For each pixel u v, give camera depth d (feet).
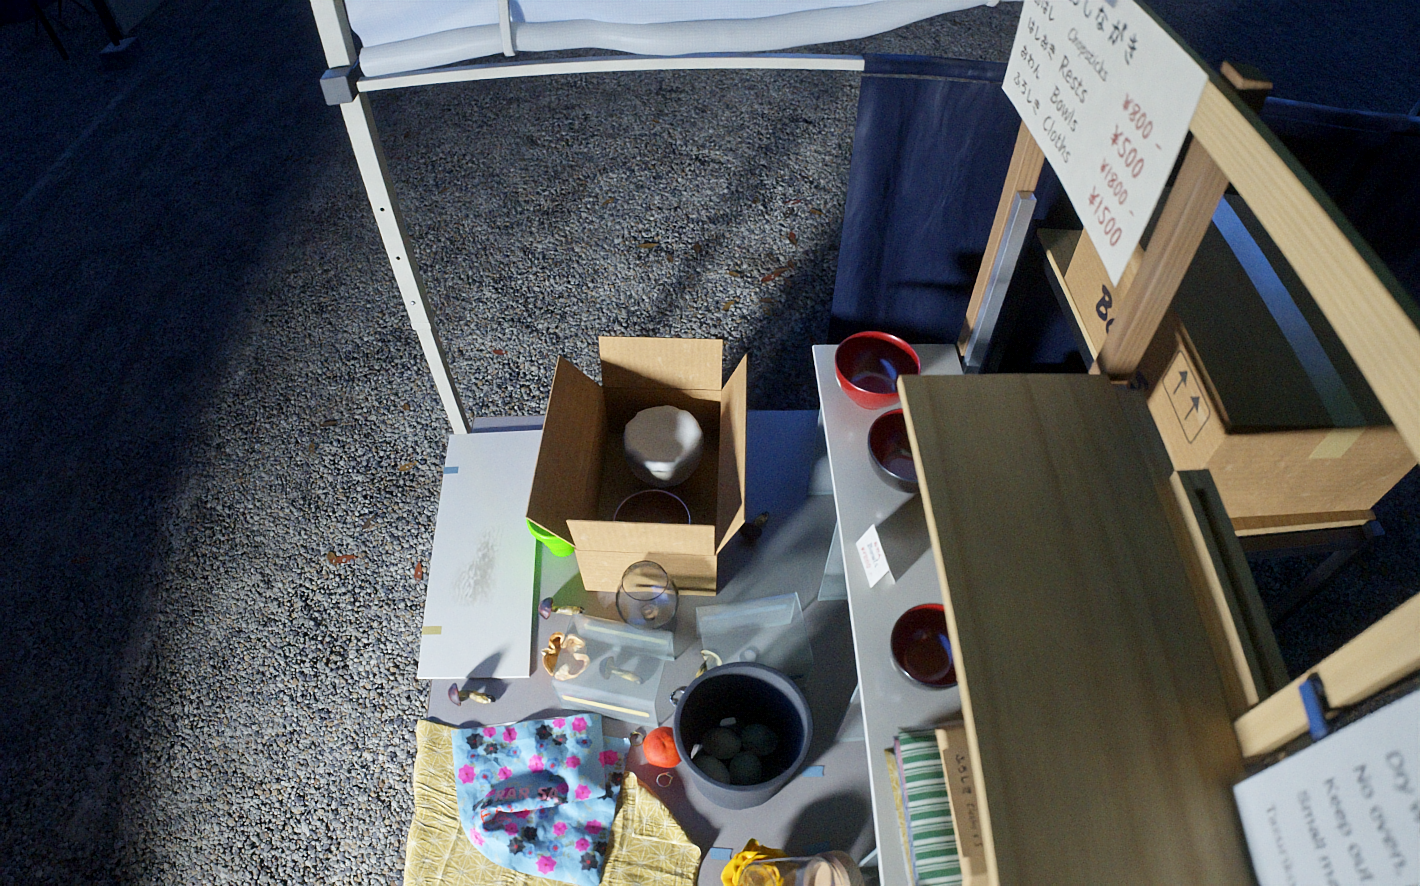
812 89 11.367
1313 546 2.658
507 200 9.631
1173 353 2.597
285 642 6.060
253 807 5.244
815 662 3.832
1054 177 3.747
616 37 3.094
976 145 3.615
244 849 5.007
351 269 8.905
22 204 10.298
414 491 6.994
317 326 8.305
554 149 10.382
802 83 11.485
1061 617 1.897
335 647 6.105
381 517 6.814
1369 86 13.215
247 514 6.817
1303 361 2.437
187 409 7.610
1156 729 1.703
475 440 4.637
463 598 4.012
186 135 11.230
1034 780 1.648
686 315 8.349
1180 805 1.584
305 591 6.378
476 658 3.811
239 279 8.937
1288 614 3.183
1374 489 2.580
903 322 4.576
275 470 7.111
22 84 13.263
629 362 4.259
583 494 3.924
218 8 14.893
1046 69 2.513
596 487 4.271
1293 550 2.670
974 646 1.857
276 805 5.224
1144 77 1.909
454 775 3.460
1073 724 1.725
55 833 4.921
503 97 11.400
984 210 3.928
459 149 10.411
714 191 9.705
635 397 4.419
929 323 4.583
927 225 4.014
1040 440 2.240
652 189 9.741
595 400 4.269
